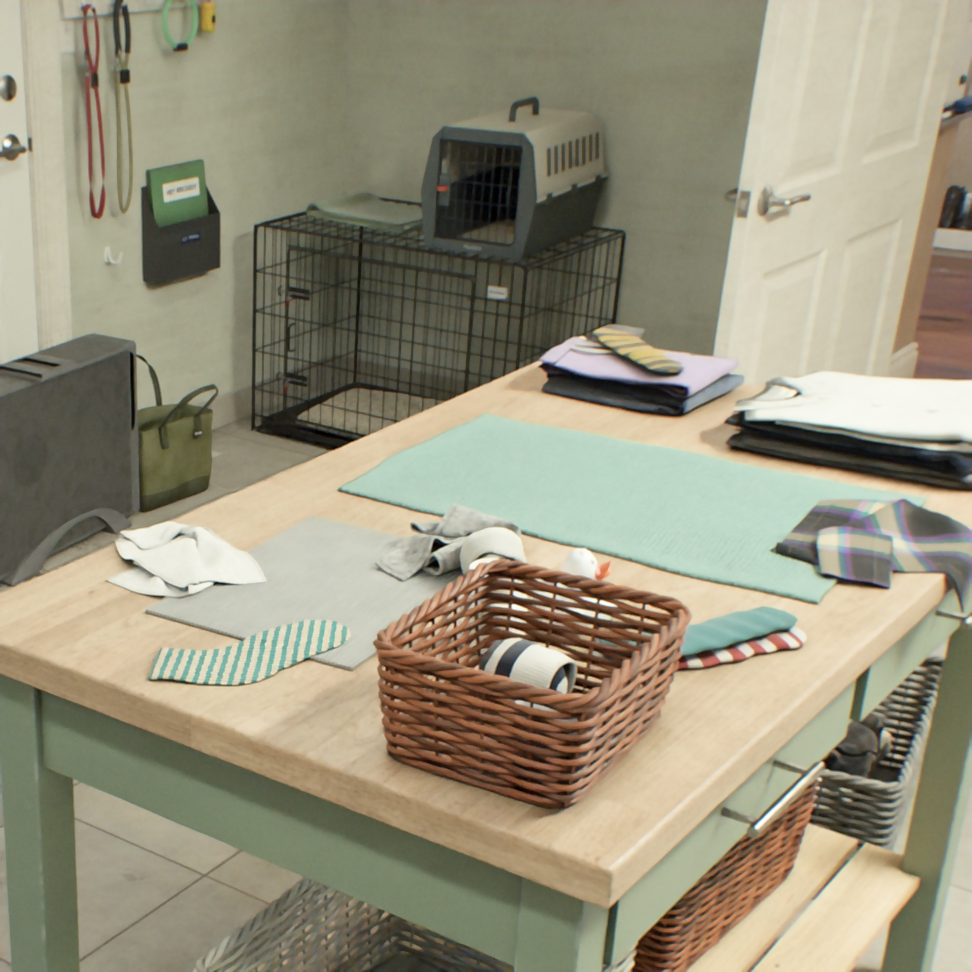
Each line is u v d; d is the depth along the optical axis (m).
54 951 1.991
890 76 4.080
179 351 5.122
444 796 1.489
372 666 1.726
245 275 5.278
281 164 5.271
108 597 1.880
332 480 2.238
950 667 2.501
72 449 4.306
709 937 2.450
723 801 1.673
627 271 5.049
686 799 1.490
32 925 1.974
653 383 2.482
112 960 2.787
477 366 5.469
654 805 1.479
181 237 4.885
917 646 2.096
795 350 4.147
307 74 5.254
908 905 2.671
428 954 2.402
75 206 4.605
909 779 2.855
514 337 5.351
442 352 5.533
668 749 1.571
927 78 4.268
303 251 4.983
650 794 1.496
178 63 4.779
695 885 2.312
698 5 4.681
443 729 1.495
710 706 1.651
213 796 1.722
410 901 1.601
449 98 5.220
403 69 5.284
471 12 5.086
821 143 3.897
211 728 1.617
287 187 5.327
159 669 1.703
